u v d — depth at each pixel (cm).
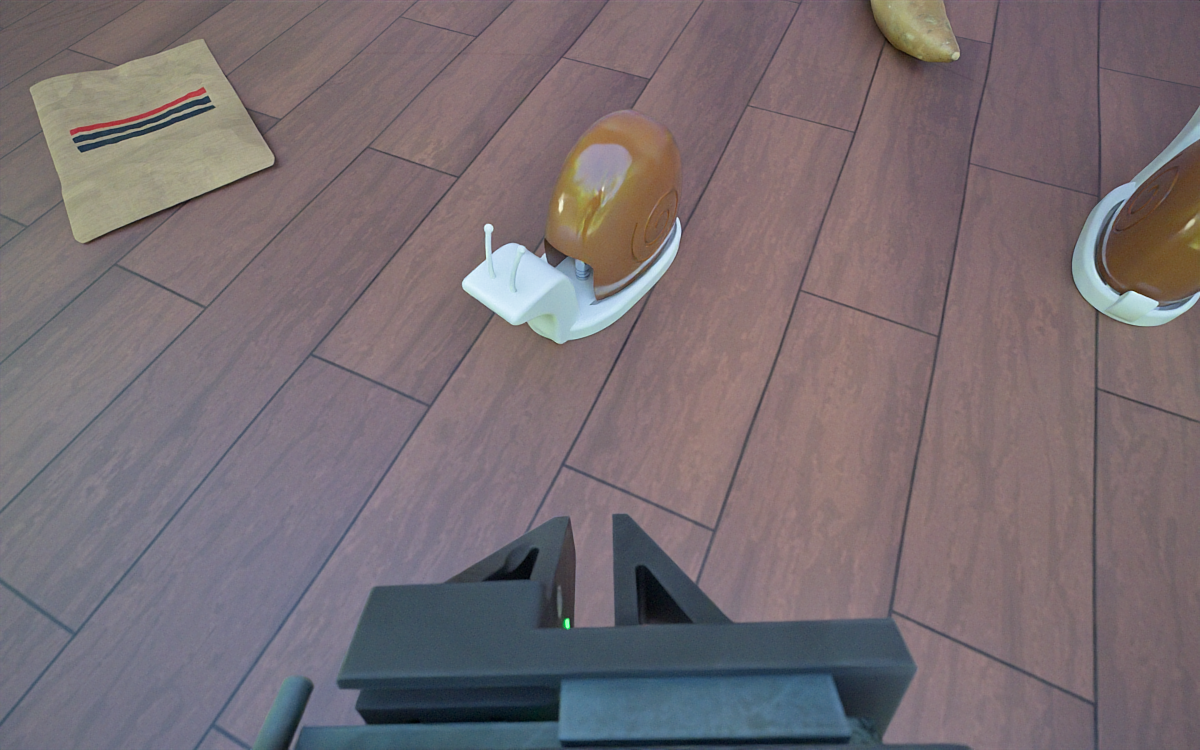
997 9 54.0
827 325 35.5
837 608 27.1
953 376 33.5
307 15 55.7
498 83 49.3
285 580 28.2
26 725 25.2
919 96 47.3
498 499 30.1
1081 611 26.8
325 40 53.3
